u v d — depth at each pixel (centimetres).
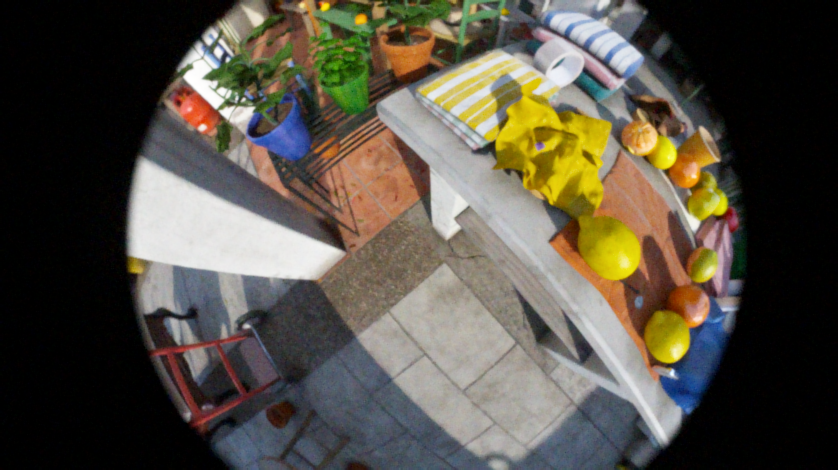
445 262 105.2
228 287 99.2
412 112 30.5
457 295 101.1
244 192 42.5
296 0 131.2
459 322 98.1
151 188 15.9
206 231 32.1
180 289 96.4
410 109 30.6
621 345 22.1
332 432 81.5
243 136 128.0
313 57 31.9
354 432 82.3
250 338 92.0
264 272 61.3
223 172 36.3
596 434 78.3
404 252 105.9
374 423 84.3
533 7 173.3
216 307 95.5
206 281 99.3
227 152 124.7
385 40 44.4
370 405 87.0
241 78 19.5
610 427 78.6
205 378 81.7
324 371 90.6
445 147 28.8
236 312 95.7
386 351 94.3
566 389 88.0
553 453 77.3
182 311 92.4
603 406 83.4
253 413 79.8
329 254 91.3
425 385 90.4
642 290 23.8
